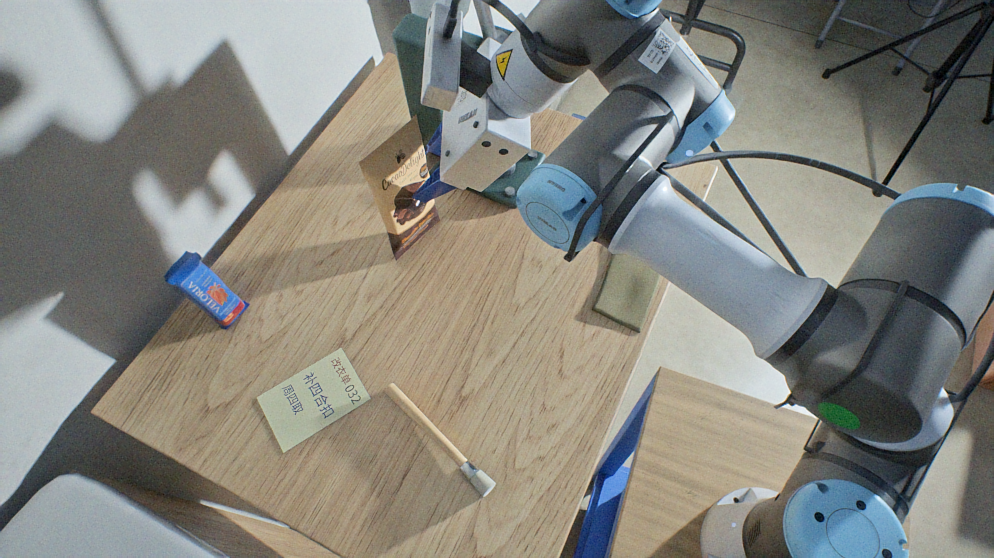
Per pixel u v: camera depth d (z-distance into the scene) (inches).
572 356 25.19
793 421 28.63
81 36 19.27
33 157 19.38
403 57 24.81
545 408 24.16
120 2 19.97
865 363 12.86
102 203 22.24
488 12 21.70
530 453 23.34
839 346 13.46
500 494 22.65
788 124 74.33
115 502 23.25
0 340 20.81
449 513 22.37
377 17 33.36
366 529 22.18
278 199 29.42
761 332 14.37
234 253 28.00
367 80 33.12
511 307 26.34
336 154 30.68
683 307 62.89
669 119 15.80
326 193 29.53
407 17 24.34
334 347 25.64
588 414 24.01
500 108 19.62
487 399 24.40
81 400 25.01
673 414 28.91
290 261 27.72
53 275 21.62
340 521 22.34
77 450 25.91
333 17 29.96
